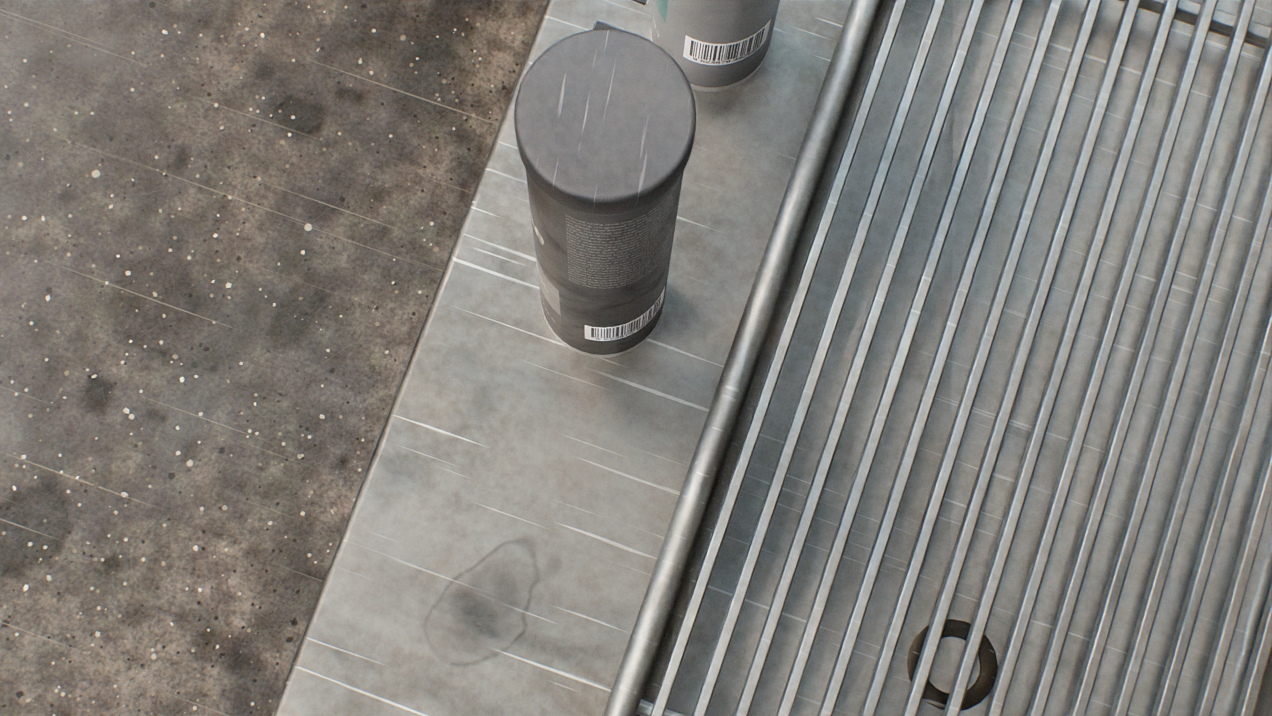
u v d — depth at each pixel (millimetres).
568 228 625
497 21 1798
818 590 749
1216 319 813
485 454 800
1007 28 800
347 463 1706
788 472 796
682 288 816
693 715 738
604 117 584
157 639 1670
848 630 745
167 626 1672
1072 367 807
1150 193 785
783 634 781
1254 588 788
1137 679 780
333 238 1750
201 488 1699
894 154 788
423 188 1762
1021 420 802
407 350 1729
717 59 797
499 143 829
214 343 1727
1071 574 753
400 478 797
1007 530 754
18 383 1717
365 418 1715
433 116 1777
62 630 1670
